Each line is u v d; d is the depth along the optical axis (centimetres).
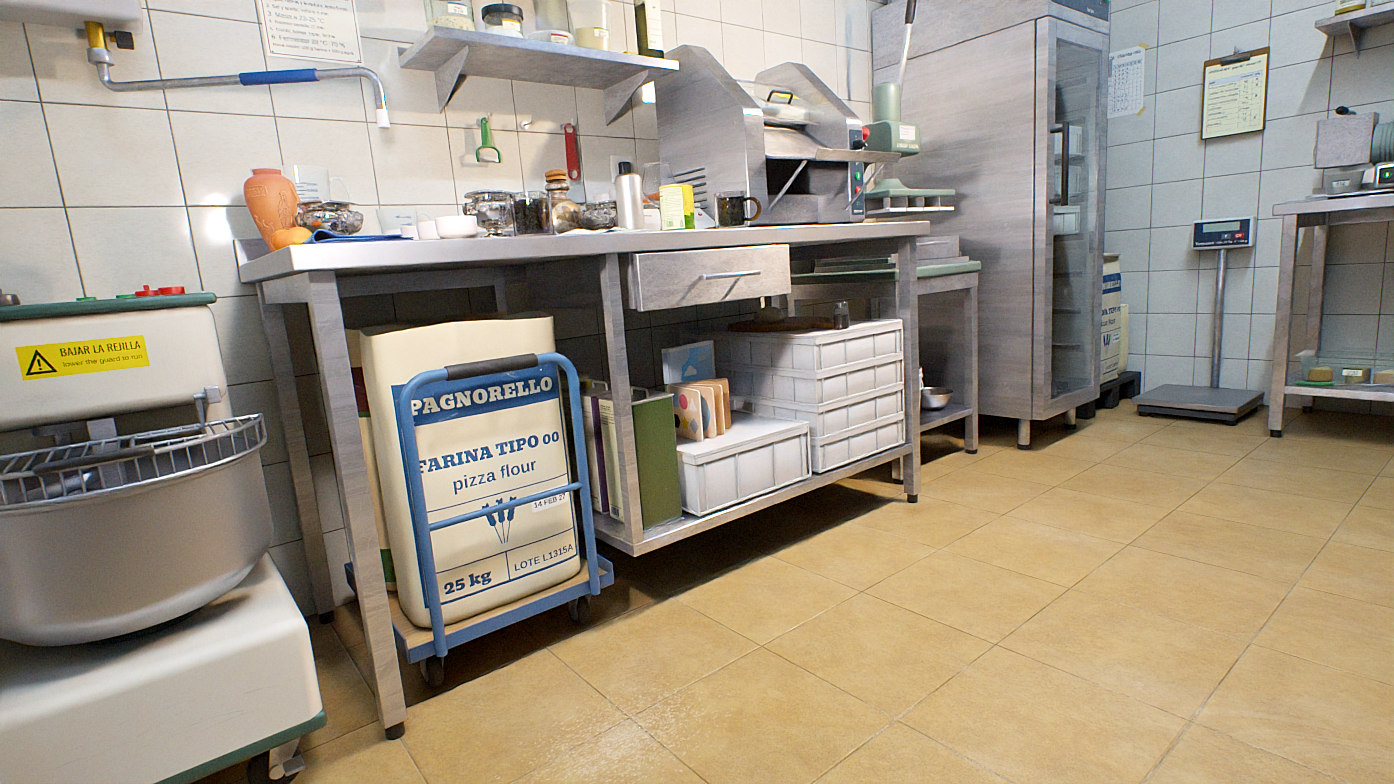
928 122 274.8
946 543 190.3
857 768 109.8
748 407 213.0
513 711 131.0
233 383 161.6
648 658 145.3
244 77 138.8
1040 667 132.1
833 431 196.2
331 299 112.1
